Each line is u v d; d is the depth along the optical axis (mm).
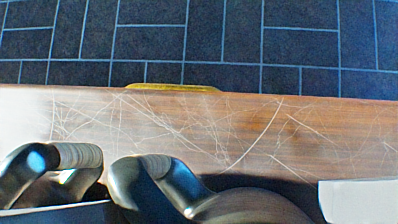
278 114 196
